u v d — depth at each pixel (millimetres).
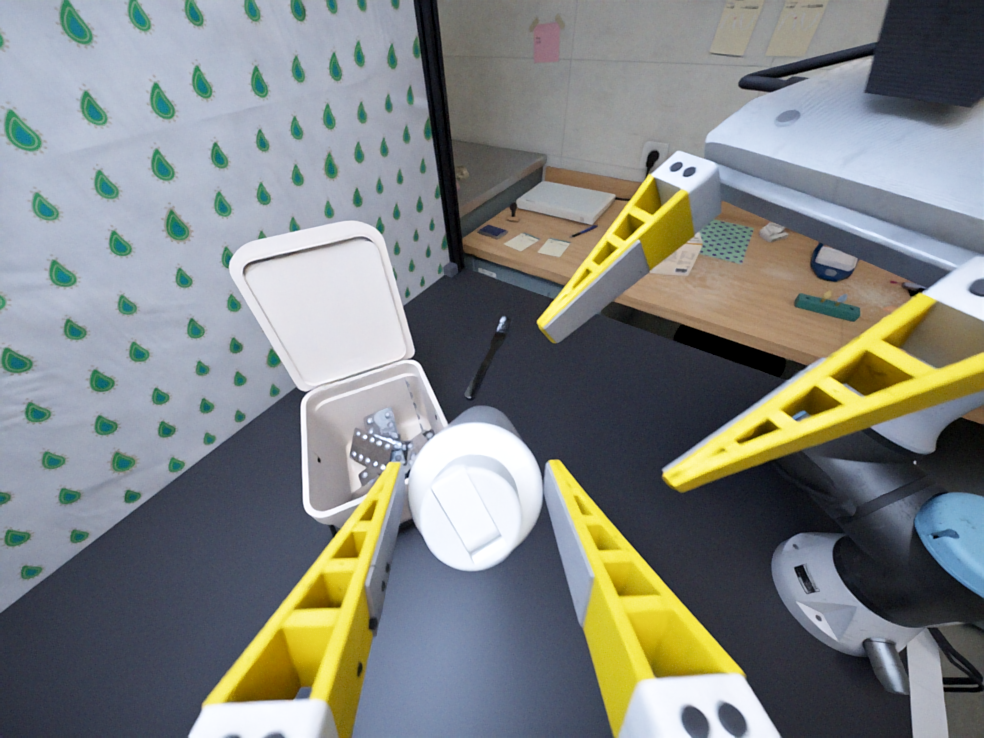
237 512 519
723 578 435
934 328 76
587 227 1187
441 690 376
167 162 406
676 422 592
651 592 76
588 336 746
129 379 460
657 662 76
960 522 278
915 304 73
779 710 353
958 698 932
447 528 97
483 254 1125
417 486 120
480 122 1496
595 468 542
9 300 350
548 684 375
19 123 313
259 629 420
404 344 510
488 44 1285
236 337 553
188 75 391
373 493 102
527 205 1274
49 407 406
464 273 935
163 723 366
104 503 492
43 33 305
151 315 452
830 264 943
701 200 121
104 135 358
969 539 269
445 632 411
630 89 1131
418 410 602
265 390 633
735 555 452
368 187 641
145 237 417
